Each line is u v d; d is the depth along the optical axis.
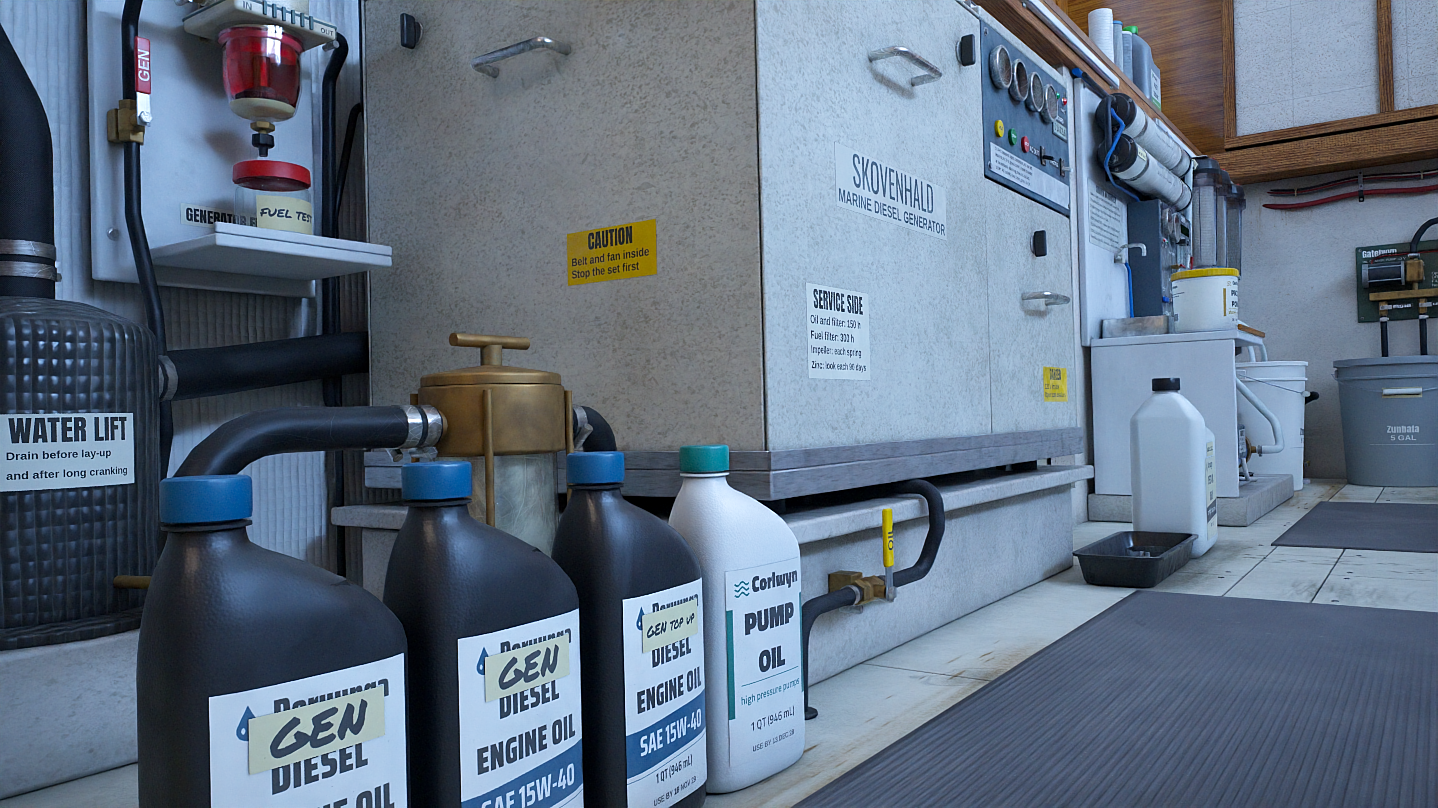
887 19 1.050
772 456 0.836
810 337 0.903
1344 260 3.264
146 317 1.053
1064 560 1.550
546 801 0.521
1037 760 0.712
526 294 1.009
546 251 0.993
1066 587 1.415
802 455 0.875
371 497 1.267
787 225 0.877
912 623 1.105
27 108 0.803
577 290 0.969
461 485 0.498
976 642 1.093
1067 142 1.555
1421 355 2.857
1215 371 2.077
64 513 0.748
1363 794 0.637
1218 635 1.083
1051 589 1.402
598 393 0.954
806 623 0.847
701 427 0.884
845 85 0.971
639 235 0.924
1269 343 3.390
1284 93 3.260
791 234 0.882
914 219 1.090
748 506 0.691
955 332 1.174
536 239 1.001
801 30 0.905
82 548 0.757
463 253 1.064
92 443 0.765
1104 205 2.345
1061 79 1.539
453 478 0.495
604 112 0.949
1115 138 2.195
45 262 0.811
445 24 1.080
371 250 1.055
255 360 1.053
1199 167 2.824
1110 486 2.199
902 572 1.005
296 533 1.183
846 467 0.939
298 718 0.410
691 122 0.889
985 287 1.256
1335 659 0.972
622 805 0.572
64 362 0.751
